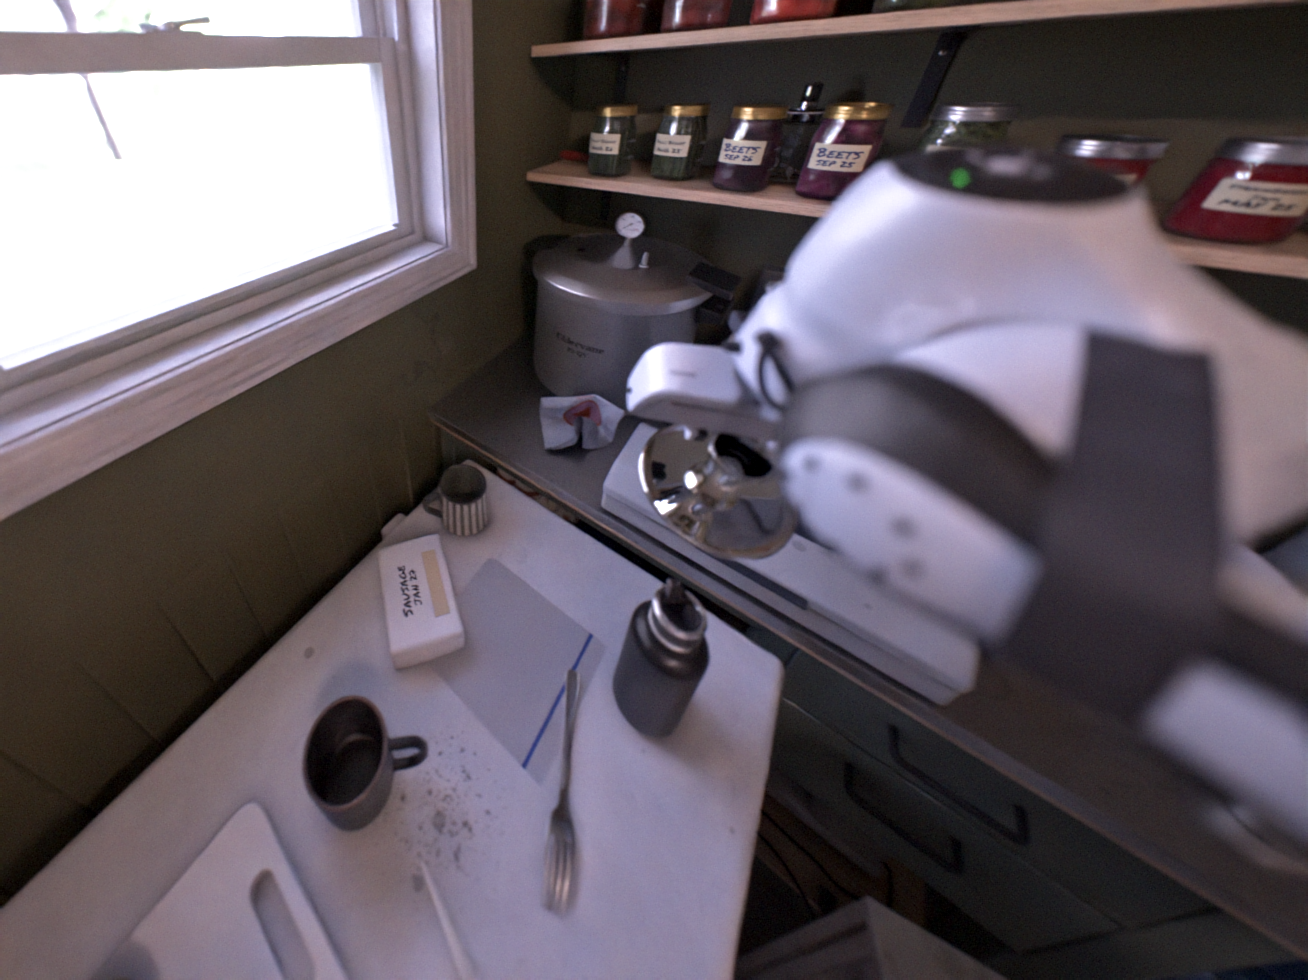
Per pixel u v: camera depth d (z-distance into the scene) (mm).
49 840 565
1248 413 140
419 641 547
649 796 452
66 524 471
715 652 559
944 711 463
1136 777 415
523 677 546
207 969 368
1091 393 146
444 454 1011
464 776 472
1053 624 124
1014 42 584
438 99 694
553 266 840
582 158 940
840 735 591
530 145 929
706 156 872
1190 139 529
